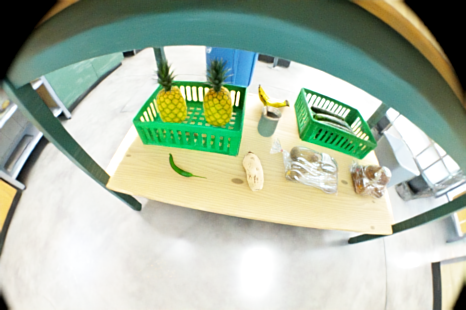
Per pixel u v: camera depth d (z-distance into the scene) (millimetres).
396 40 51
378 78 86
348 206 518
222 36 93
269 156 581
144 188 479
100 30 76
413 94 79
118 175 490
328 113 709
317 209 501
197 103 683
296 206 499
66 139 267
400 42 51
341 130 531
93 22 67
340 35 70
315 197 521
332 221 485
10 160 596
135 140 566
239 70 1127
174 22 82
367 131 600
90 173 382
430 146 637
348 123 759
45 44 65
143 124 457
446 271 503
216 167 538
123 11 66
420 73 59
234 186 512
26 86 118
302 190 529
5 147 588
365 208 521
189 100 671
